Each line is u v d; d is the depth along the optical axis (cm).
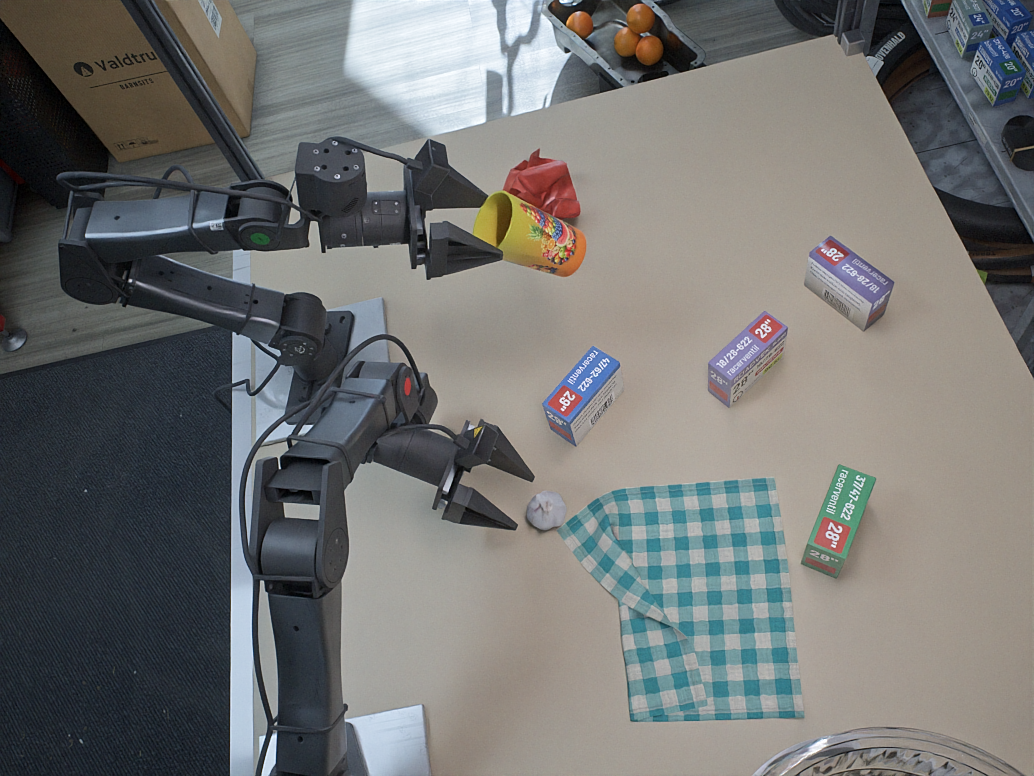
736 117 142.4
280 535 85.8
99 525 227.7
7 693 210.2
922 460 110.7
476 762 103.2
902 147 133.9
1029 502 106.0
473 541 116.2
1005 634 99.7
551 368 126.5
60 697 207.4
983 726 95.8
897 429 113.2
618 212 137.6
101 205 102.8
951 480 108.9
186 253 268.5
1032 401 111.8
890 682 99.4
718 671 103.1
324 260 143.6
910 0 197.4
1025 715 95.6
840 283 117.5
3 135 258.0
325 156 93.6
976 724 96.0
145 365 249.9
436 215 143.9
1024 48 175.8
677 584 108.7
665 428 118.9
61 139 267.0
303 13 313.3
